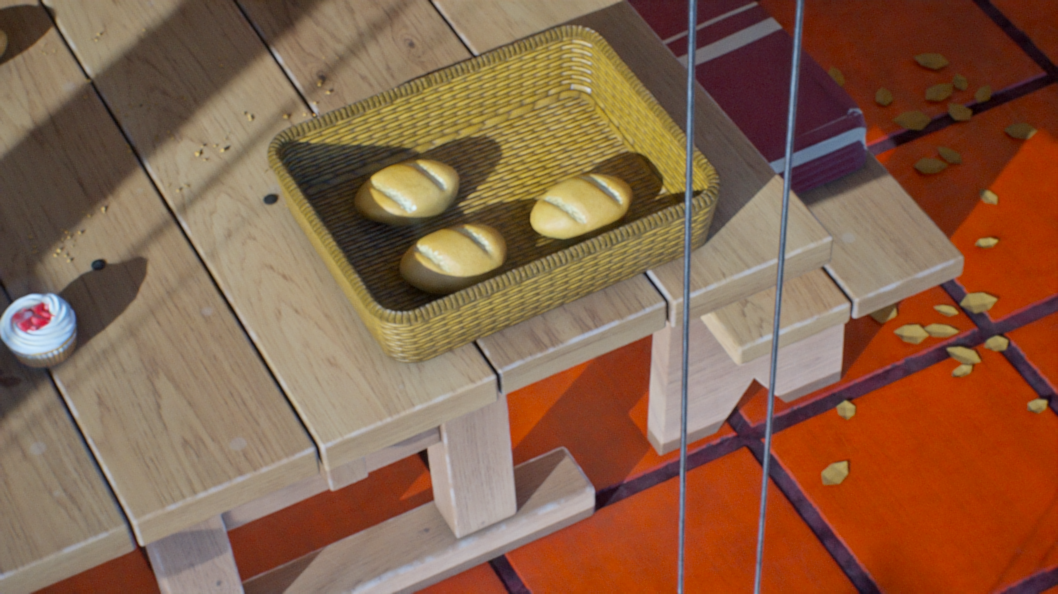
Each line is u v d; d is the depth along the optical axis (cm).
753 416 293.3
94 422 203.0
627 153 220.2
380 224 215.6
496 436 262.5
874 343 300.1
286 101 227.8
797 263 213.7
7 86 230.8
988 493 284.2
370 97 215.8
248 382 205.1
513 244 213.3
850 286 249.0
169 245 216.1
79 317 210.8
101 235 217.3
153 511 196.5
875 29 337.9
